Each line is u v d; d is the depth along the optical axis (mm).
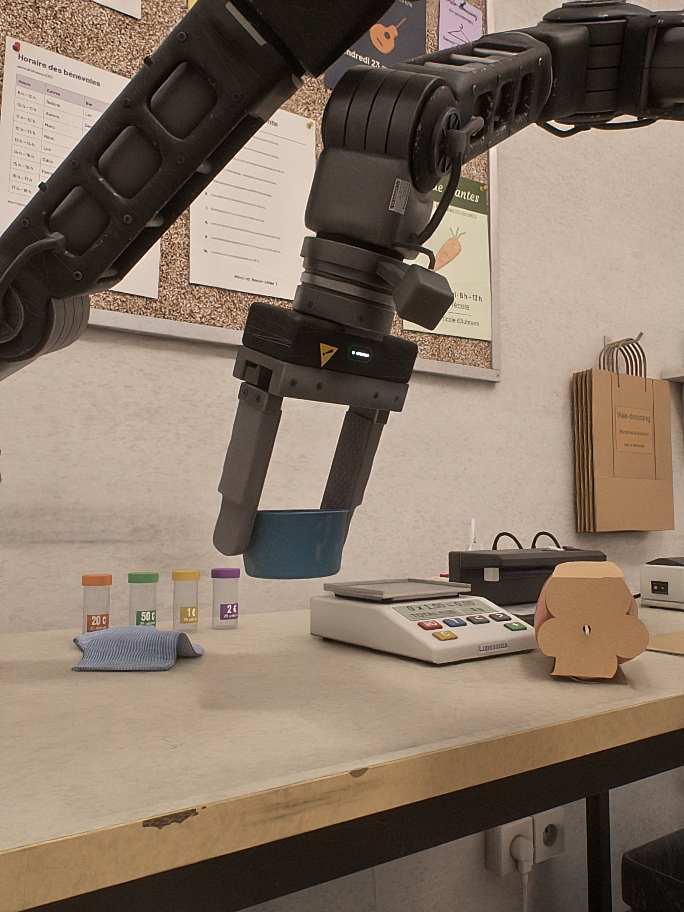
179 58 415
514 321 1456
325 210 443
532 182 1514
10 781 383
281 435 1147
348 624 767
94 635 766
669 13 611
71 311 487
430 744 445
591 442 1487
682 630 886
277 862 395
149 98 425
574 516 1517
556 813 1373
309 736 461
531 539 1442
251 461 449
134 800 357
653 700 553
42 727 480
